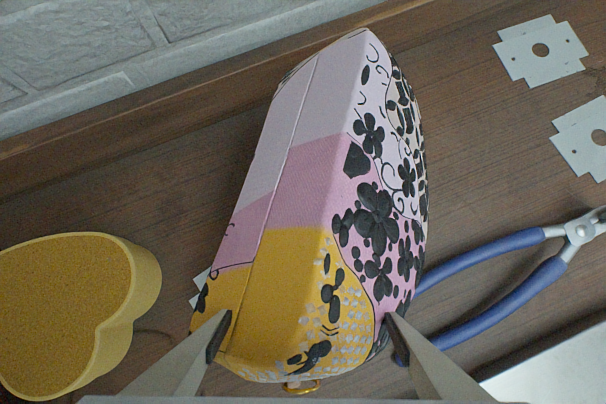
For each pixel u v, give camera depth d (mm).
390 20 335
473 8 375
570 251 316
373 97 179
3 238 346
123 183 360
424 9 341
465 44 403
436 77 392
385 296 153
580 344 301
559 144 372
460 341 307
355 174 157
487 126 378
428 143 373
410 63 396
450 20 378
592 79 392
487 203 357
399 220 171
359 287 141
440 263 342
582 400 291
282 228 157
